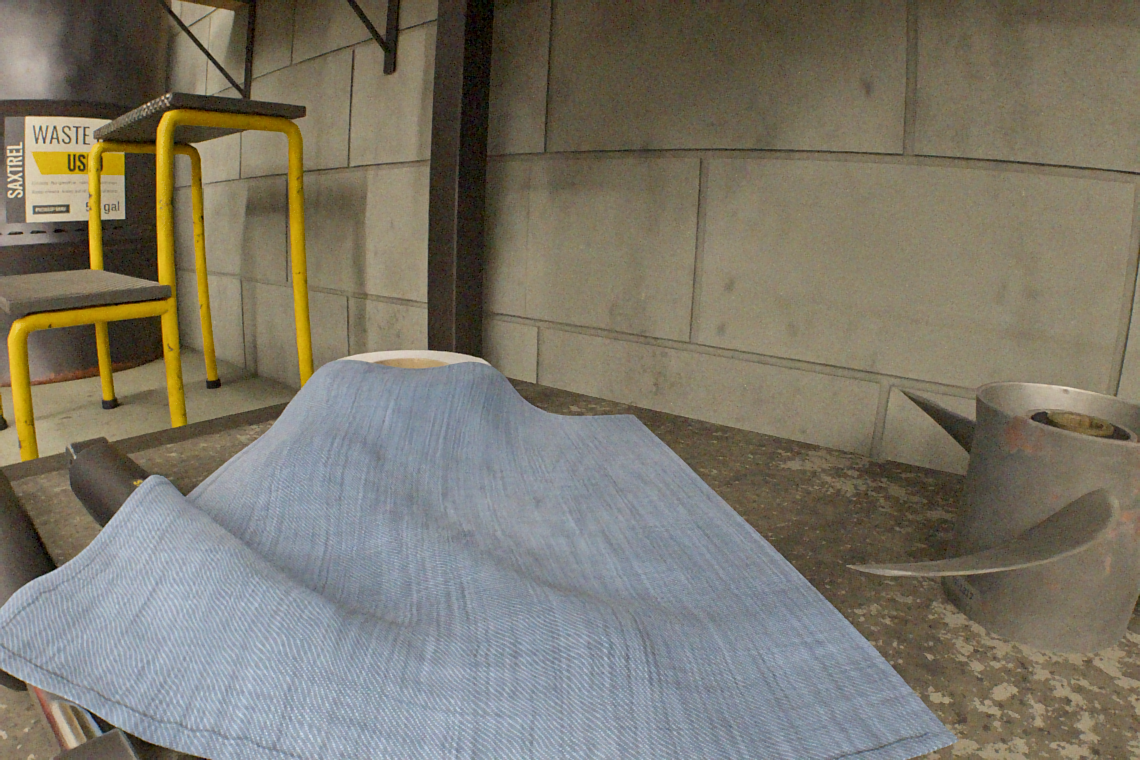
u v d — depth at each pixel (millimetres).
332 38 953
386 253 931
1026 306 475
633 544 372
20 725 174
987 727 210
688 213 647
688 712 226
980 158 479
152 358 1299
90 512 315
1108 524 195
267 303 1170
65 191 1035
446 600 280
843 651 267
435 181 732
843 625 287
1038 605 255
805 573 341
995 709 220
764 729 220
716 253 637
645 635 257
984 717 216
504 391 564
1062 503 246
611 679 229
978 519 289
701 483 467
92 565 231
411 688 211
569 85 705
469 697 215
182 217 1389
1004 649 259
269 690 190
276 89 1070
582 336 746
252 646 201
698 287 657
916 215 519
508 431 531
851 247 558
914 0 487
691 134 631
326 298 1042
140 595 223
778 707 232
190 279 1397
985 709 220
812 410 601
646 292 689
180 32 1332
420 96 848
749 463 514
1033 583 257
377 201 928
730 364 645
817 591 320
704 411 670
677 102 634
